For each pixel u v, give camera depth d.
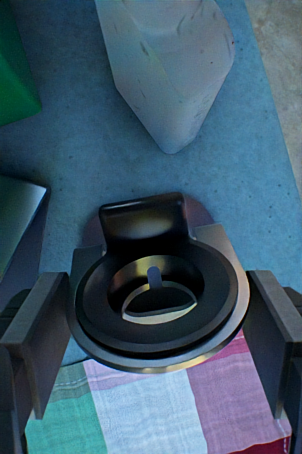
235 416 0.186
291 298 0.103
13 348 0.080
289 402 0.081
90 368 0.186
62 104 0.186
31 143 0.186
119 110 0.186
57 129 0.186
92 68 0.185
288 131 1.023
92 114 0.186
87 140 0.186
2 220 0.163
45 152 0.186
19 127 0.186
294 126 1.023
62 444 0.186
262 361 0.096
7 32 0.150
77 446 0.186
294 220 0.186
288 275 0.186
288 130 1.023
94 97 0.185
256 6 1.019
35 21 0.185
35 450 0.186
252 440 0.186
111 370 0.186
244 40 0.185
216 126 0.186
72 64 0.185
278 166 0.186
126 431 0.186
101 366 0.186
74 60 0.185
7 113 0.168
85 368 0.186
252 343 0.106
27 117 0.186
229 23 0.185
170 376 0.186
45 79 0.185
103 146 0.186
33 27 0.185
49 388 0.094
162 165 0.186
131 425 0.186
